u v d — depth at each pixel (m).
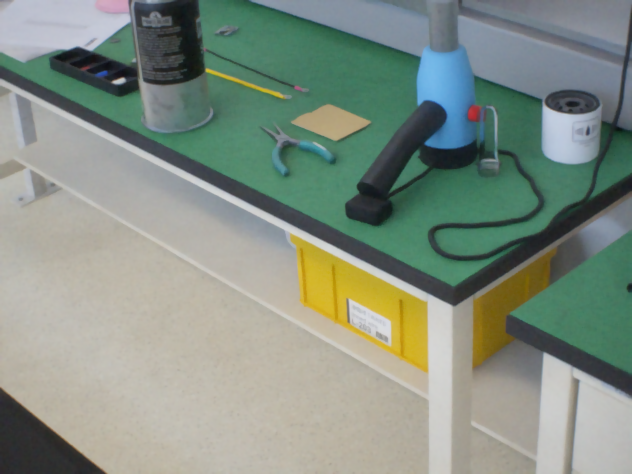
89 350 2.546
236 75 1.849
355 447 2.234
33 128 3.050
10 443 2.281
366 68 1.841
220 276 2.407
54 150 2.934
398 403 2.335
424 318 2.038
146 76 1.659
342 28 1.937
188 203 2.664
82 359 2.520
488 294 2.027
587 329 1.239
